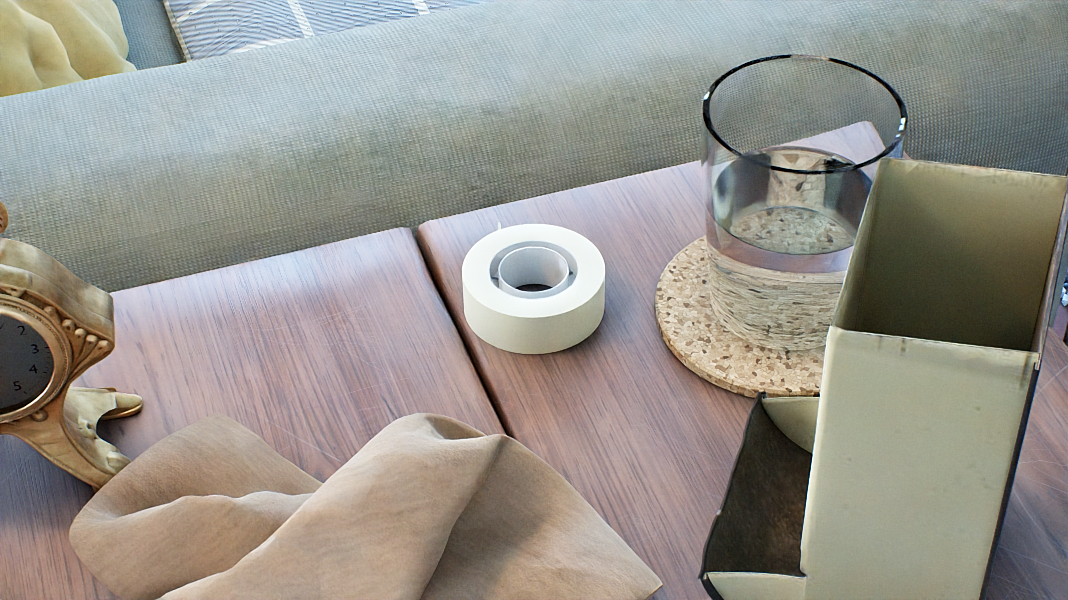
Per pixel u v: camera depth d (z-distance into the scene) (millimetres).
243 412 668
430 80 849
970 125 894
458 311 709
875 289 586
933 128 887
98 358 609
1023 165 923
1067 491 632
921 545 537
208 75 857
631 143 845
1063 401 665
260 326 703
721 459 646
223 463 624
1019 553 612
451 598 545
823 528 545
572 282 704
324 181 813
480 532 562
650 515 627
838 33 879
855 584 557
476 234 742
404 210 821
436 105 837
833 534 546
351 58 867
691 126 852
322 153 817
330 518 525
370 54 869
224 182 805
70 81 1026
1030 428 655
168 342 697
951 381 492
